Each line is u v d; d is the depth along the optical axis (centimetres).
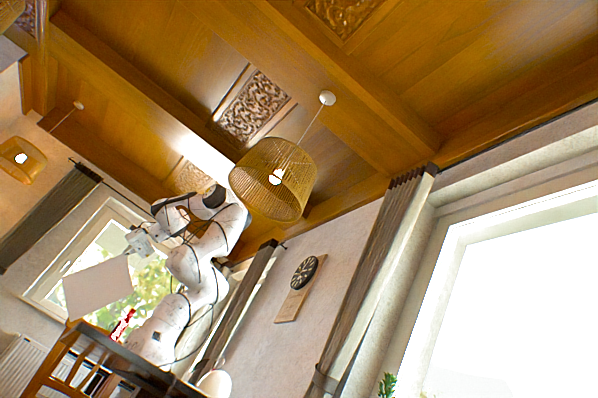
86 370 417.8
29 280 424.5
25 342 401.0
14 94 414.6
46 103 446.1
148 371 104.8
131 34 329.0
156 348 128.7
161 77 353.8
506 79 225.6
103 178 469.4
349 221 318.7
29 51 377.7
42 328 418.9
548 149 191.3
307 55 251.3
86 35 346.9
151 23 310.2
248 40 262.3
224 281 155.7
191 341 470.4
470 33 215.4
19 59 377.4
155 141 440.3
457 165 242.7
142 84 358.0
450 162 246.5
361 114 268.1
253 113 331.1
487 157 223.0
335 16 236.3
